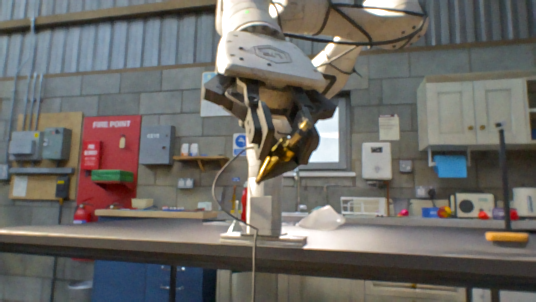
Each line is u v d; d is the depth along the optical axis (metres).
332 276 0.811
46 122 3.588
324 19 0.563
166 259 0.938
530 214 2.252
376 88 2.898
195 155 3.074
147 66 3.578
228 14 0.440
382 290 2.154
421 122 2.663
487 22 2.962
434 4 3.083
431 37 3.071
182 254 0.919
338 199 2.844
